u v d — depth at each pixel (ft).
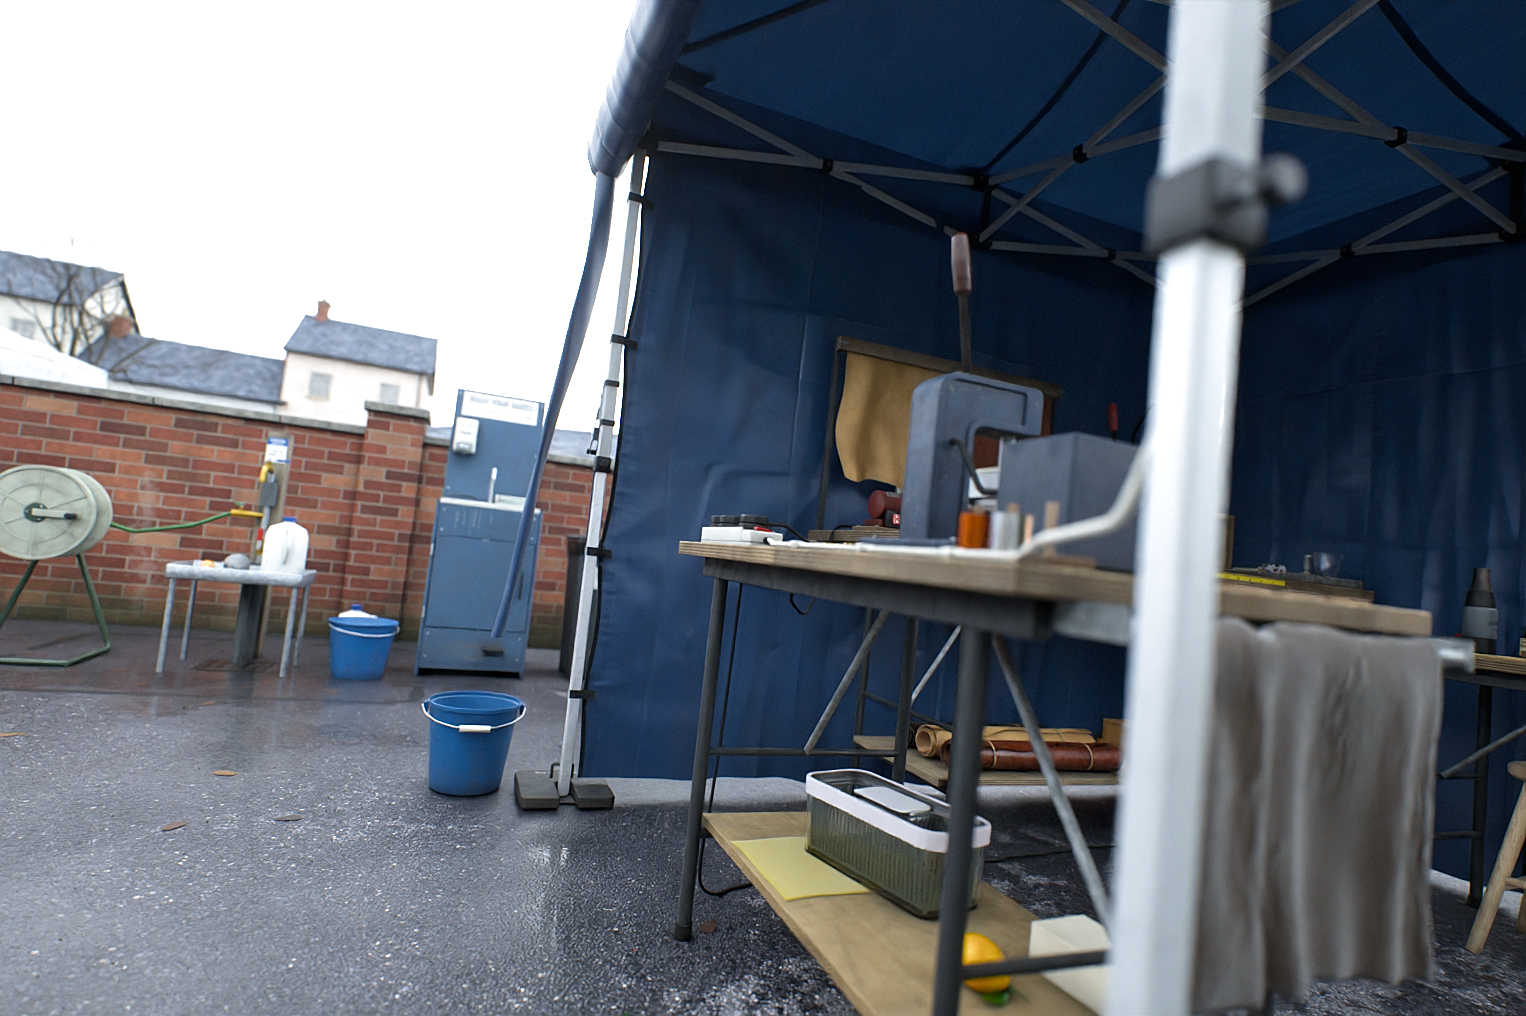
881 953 3.499
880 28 7.605
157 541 14.427
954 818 2.530
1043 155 8.977
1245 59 1.465
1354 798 2.393
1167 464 1.450
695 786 4.983
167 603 10.881
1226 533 9.881
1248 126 1.465
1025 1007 3.178
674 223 7.970
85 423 14.069
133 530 12.099
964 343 3.947
